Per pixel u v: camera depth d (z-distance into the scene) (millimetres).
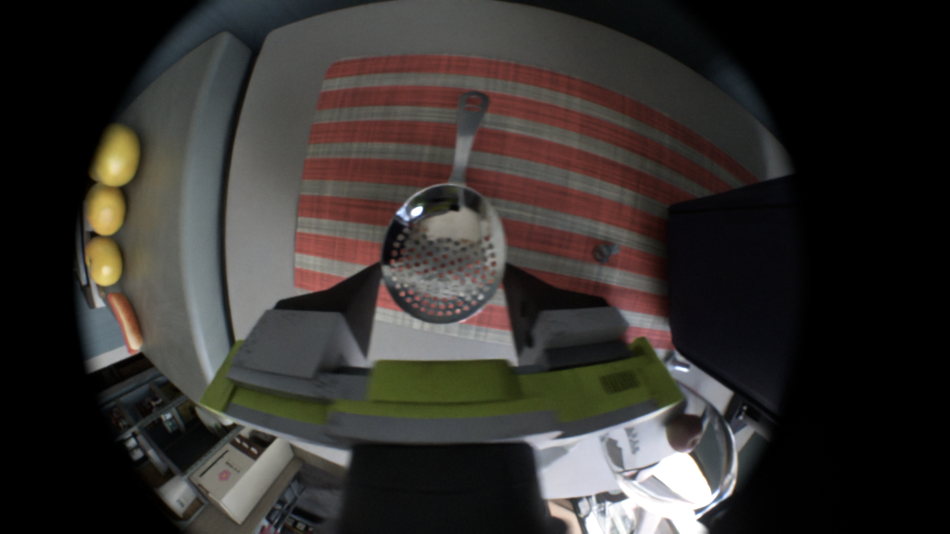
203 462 796
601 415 51
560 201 129
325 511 1764
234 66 130
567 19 98
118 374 873
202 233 165
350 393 52
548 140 122
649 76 99
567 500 787
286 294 167
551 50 108
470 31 111
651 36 107
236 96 152
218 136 152
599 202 126
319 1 130
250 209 156
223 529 600
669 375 56
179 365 186
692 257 85
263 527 884
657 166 114
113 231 136
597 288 137
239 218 160
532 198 131
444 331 154
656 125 107
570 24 99
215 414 192
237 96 153
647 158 114
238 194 155
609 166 120
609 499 528
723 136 95
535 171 127
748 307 50
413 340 161
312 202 147
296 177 147
